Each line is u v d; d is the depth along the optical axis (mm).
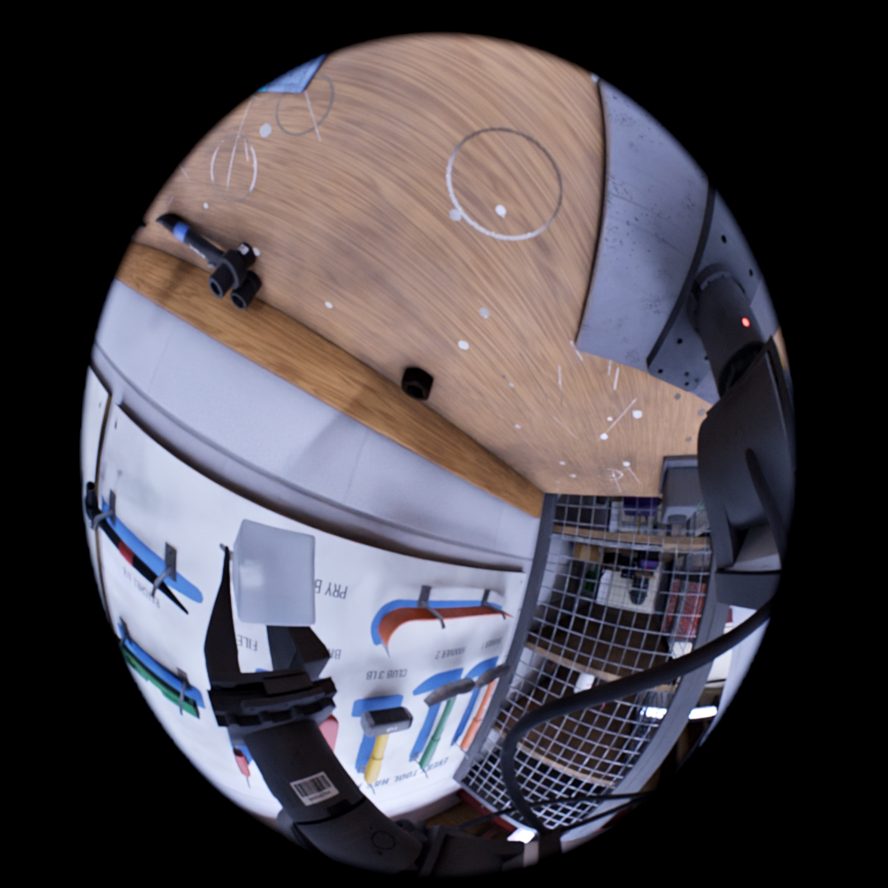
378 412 358
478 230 124
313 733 61
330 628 284
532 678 773
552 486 615
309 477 304
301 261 172
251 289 183
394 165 86
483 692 513
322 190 100
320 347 297
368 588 332
